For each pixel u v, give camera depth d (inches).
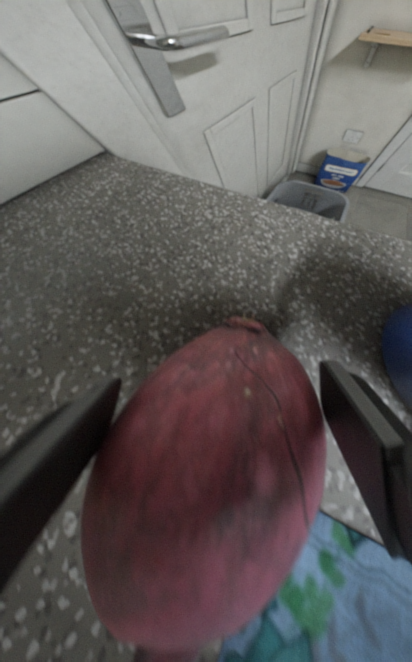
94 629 2.48
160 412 2.16
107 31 7.96
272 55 20.12
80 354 4.19
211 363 2.62
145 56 9.43
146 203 6.92
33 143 6.50
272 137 31.69
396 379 3.86
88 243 5.84
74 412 2.07
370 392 2.59
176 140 13.89
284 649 2.45
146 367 4.11
